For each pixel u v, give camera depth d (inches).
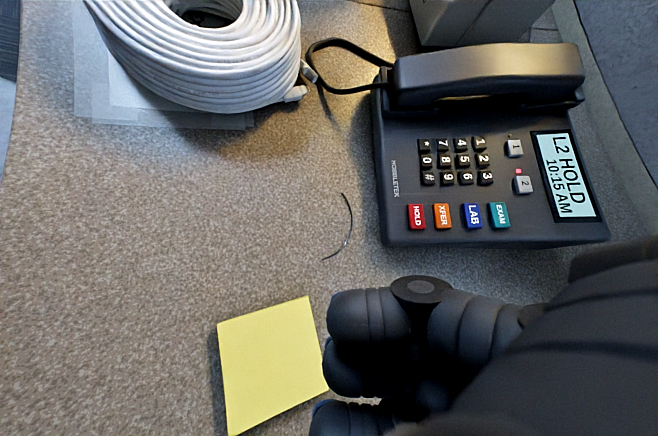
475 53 9.90
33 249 7.46
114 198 8.24
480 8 12.76
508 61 9.78
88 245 7.75
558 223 9.66
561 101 11.19
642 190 14.72
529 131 10.77
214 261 8.45
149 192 8.54
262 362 7.67
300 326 8.22
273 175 9.87
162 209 8.49
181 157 9.13
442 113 10.99
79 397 6.89
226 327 7.68
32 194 7.80
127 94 9.25
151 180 8.66
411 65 10.09
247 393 7.38
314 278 9.16
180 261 8.20
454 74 9.75
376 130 10.99
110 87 9.18
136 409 7.05
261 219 9.26
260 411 7.35
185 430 7.17
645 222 14.69
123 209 8.22
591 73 16.49
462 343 2.48
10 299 7.10
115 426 6.90
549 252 12.48
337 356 3.46
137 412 7.04
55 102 8.64
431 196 9.89
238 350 7.60
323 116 11.29
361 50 12.75
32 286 7.25
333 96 11.75
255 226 9.13
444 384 3.05
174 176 8.89
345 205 10.34
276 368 7.73
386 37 13.76
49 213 7.76
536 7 13.60
